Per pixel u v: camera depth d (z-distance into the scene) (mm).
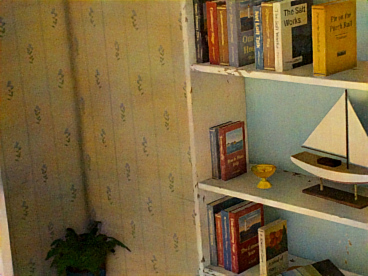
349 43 2656
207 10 2866
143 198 3745
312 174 3039
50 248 3922
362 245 2961
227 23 2817
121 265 3969
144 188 3724
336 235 3030
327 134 2782
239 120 3168
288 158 3099
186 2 2893
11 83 3653
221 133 3004
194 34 2941
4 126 3658
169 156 3562
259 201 2868
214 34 2869
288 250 3204
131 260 3907
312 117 2980
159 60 3469
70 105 3888
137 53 3551
